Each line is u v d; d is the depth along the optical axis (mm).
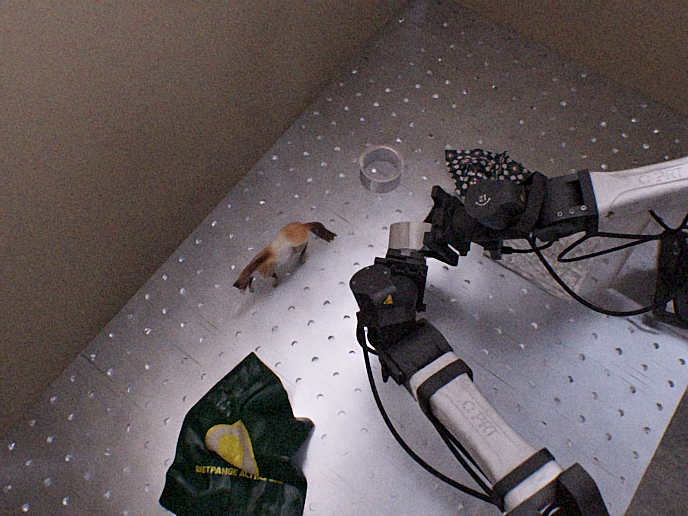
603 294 1038
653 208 705
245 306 1053
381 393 978
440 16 1336
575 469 503
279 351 1015
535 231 745
